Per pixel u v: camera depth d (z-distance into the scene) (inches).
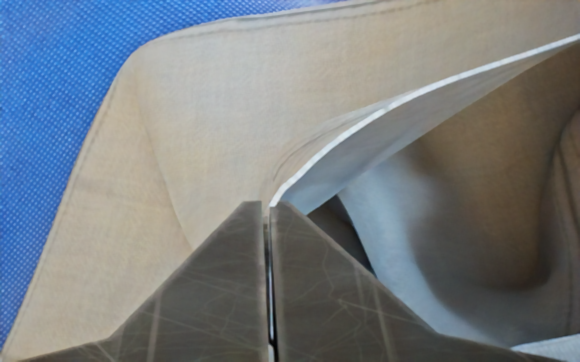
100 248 16.60
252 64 16.31
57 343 16.21
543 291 14.44
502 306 14.59
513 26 14.55
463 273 15.53
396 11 15.87
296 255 7.14
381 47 15.80
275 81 16.12
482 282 15.71
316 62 16.10
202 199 15.64
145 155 16.92
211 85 16.28
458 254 15.78
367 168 14.05
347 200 15.14
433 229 15.65
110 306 16.17
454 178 16.65
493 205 16.56
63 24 17.93
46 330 16.36
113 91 17.28
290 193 13.34
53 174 17.46
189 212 15.78
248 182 15.48
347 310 6.53
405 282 14.60
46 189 17.44
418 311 14.42
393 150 13.74
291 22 16.47
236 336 6.31
